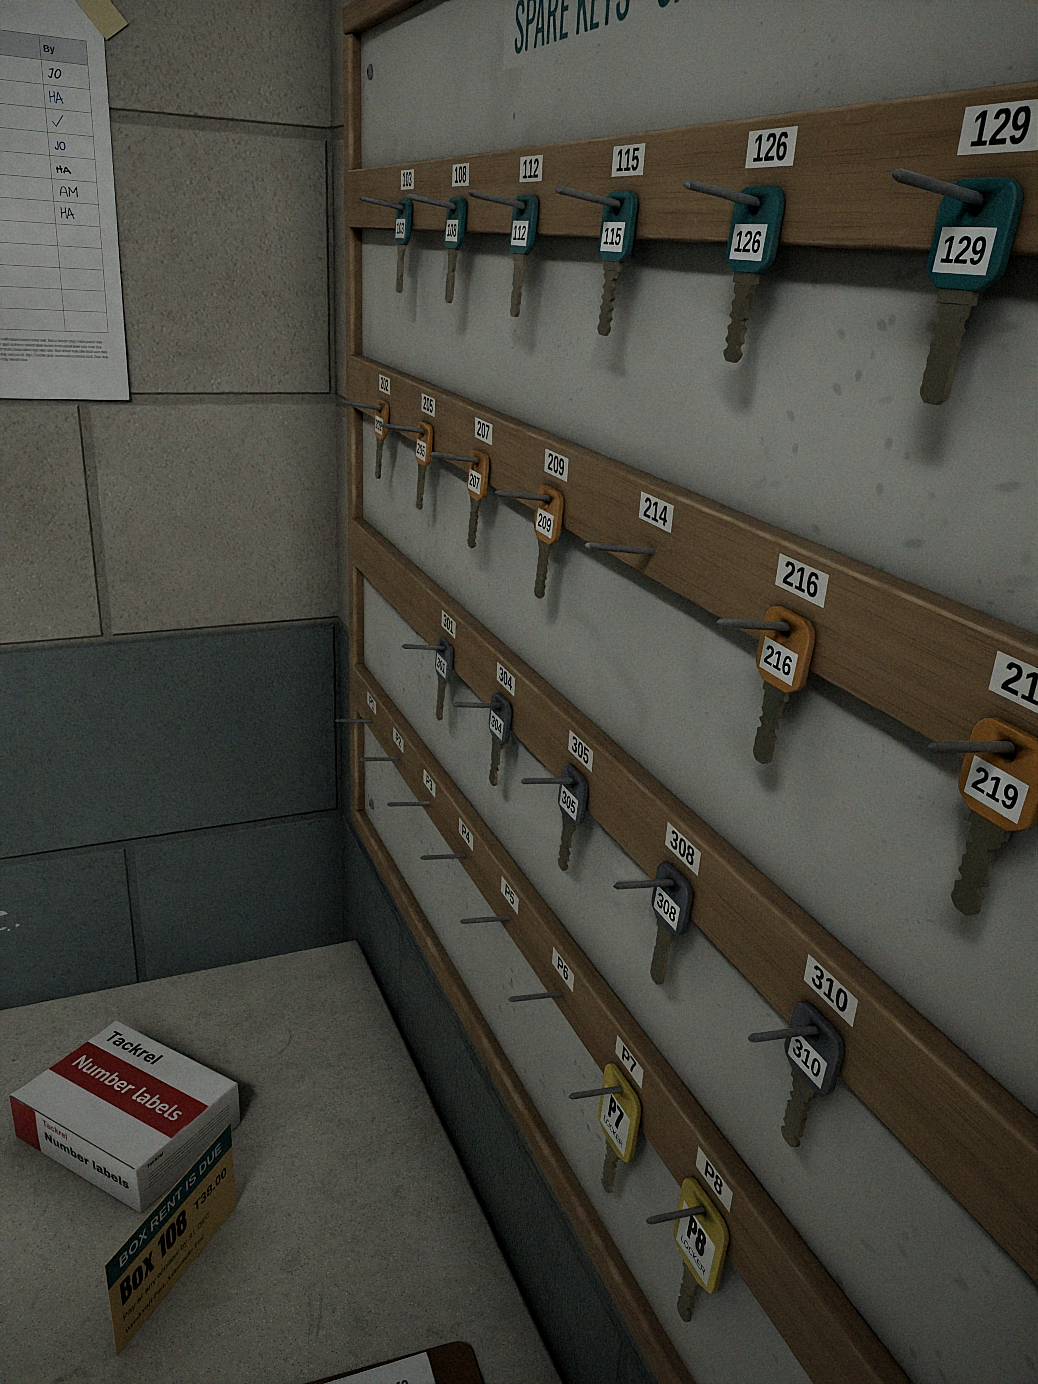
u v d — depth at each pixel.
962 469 0.276
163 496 0.896
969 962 0.292
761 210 0.318
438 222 0.574
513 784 0.589
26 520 0.862
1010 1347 0.293
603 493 0.435
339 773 1.058
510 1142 0.708
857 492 0.313
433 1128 0.831
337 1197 0.767
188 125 0.804
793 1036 0.333
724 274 0.361
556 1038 0.572
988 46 0.255
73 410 0.845
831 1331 0.352
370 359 0.745
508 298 0.526
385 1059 0.898
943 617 0.274
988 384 0.265
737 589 0.356
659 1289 0.490
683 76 0.370
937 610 0.276
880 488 0.304
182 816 1.010
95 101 0.775
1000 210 0.240
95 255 0.810
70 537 0.880
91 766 0.958
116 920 1.024
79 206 0.795
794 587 0.328
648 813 0.429
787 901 0.361
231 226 0.840
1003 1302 0.294
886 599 0.292
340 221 0.846
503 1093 0.636
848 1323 0.349
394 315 0.694
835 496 0.322
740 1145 0.411
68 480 0.863
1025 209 0.238
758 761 0.346
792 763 0.355
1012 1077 0.282
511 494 0.468
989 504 0.269
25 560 0.873
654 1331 0.488
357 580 0.835
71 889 0.995
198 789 1.007
